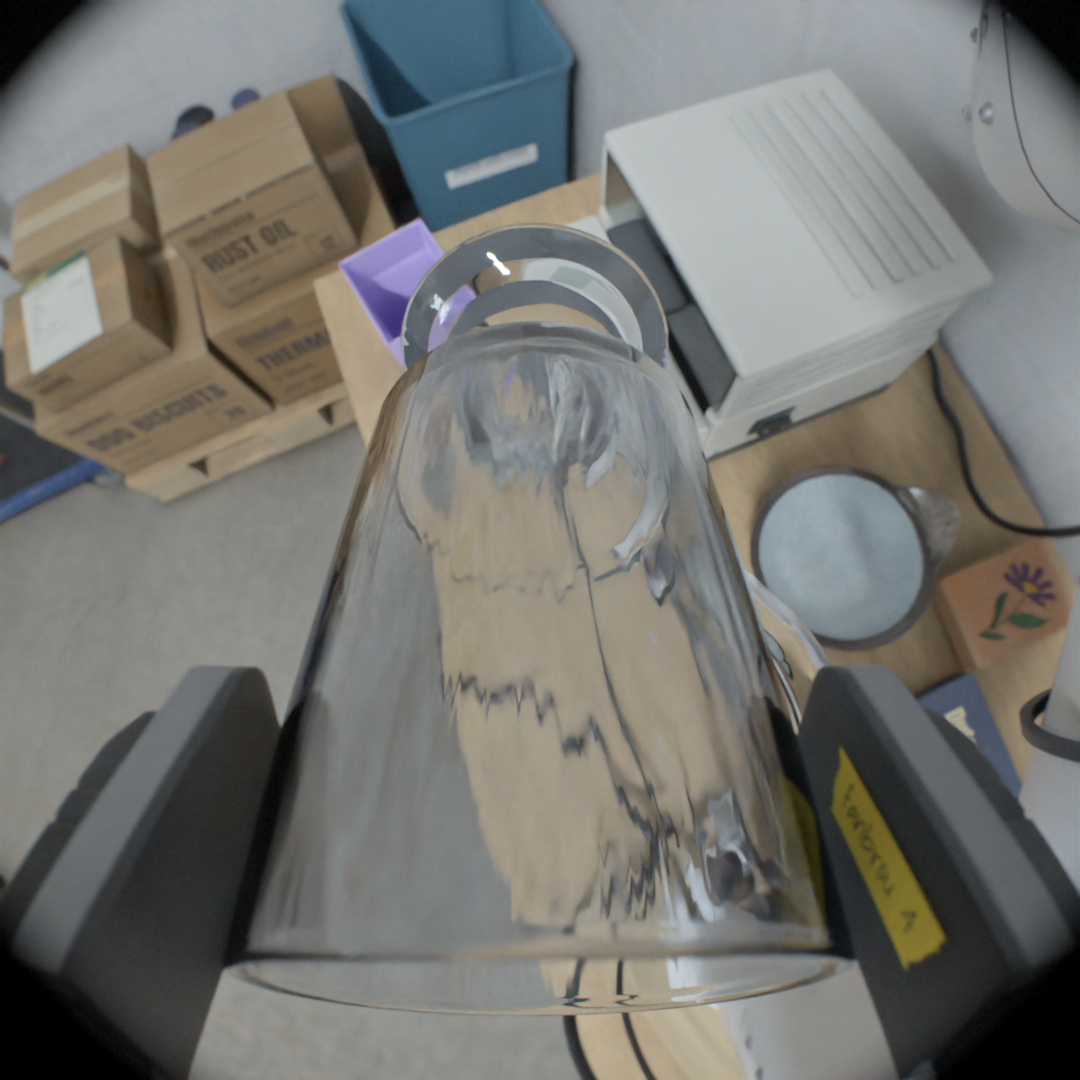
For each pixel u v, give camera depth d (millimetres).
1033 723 140
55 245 1029
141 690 1320
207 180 859
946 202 426
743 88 607
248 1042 1111
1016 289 398
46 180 1147
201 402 1177
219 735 57
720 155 350
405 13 1112
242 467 1434
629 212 425
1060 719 135
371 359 513
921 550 397
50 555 1424
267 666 1315
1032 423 431
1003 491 445
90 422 1082
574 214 536
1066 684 138
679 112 361
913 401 469
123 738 58
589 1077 241
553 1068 1070
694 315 447
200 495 1431
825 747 65
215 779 55
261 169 854
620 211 423
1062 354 381
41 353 939
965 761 56
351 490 1405
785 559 429
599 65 931
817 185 340
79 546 1423
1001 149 114
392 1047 1098
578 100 1092
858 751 58
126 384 1048
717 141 353
